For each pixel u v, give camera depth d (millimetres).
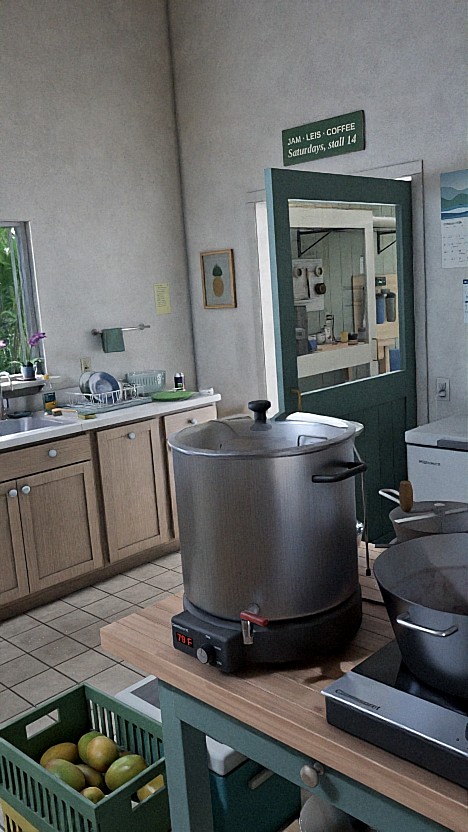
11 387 3852
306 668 1261
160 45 4683
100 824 1684
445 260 3648
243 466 1193
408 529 1450
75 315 4375
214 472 1214
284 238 3048
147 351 4786
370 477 3657
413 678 1090
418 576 1237
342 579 1281
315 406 3279
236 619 1252
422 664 1051
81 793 1854
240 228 4583
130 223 4615
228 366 4870
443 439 3222
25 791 1902
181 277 4949
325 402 3329
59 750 2085
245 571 1226
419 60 3567
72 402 4133
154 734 1995
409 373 3829
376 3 3675
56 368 4308
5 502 3466
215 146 4613
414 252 3749
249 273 4594
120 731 2230
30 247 4153
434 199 3635
